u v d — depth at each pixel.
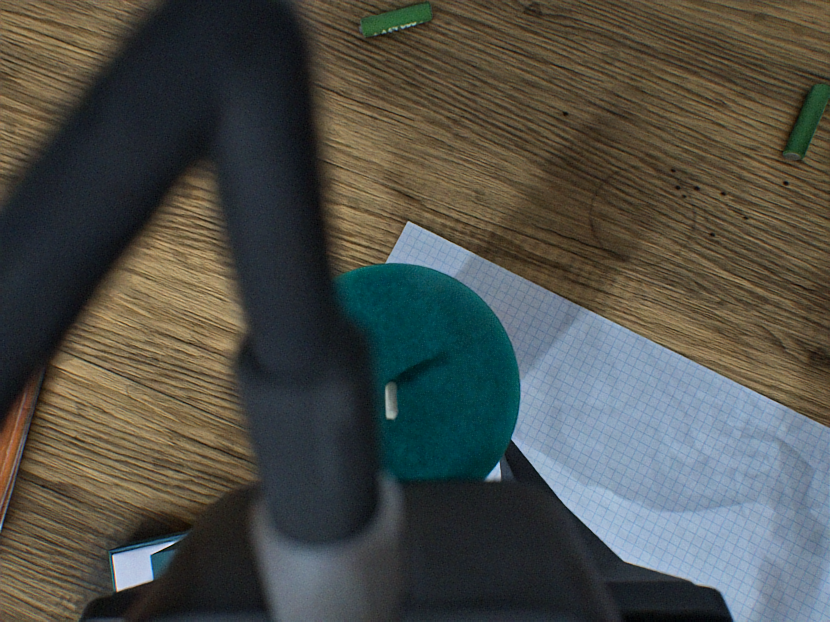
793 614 0.330
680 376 0.349
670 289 0.358
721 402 0.346
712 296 0.355
